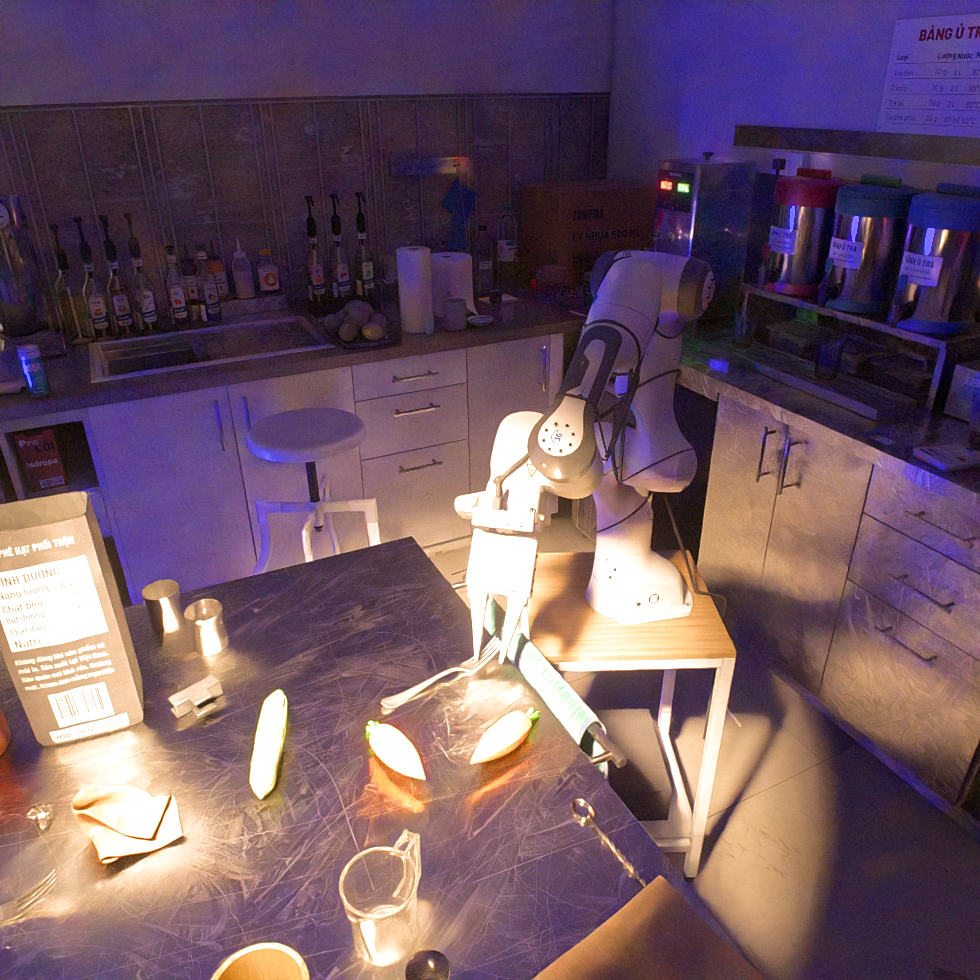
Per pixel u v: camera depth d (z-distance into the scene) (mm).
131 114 2661
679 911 800
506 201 3417
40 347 2493
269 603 1320
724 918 1715
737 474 2322
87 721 1029
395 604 1314
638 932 777
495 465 1218
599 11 3240
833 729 2224
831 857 1848
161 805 917
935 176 2139
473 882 846
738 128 2791
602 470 1206
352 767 995
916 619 1849
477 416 2853
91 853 881
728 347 2440
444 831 906
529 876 852
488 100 3199
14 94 2491
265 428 2234
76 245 2757
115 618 989
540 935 791
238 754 1016
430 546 3069
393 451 2758
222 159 2853
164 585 1269
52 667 975
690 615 1586
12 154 2562
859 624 2014
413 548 1475
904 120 2214
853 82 2342
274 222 3019
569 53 3259
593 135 3471
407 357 2633
